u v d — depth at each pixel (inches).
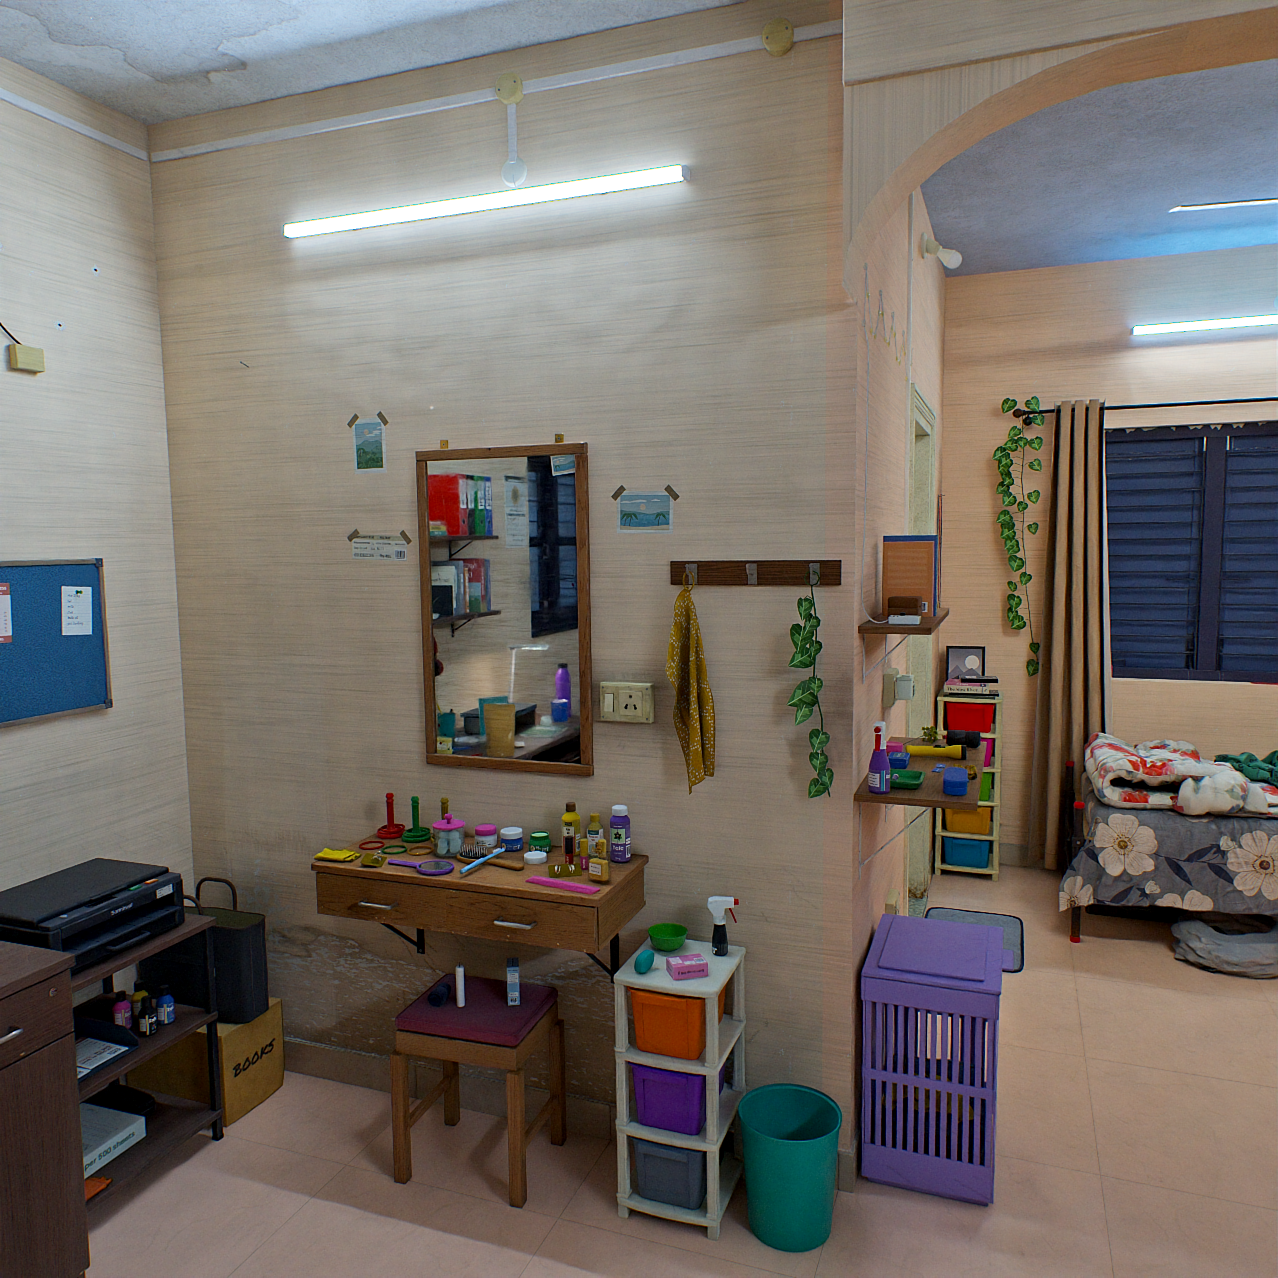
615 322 97.33
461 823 102.60
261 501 114.53
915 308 136.84
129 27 93.33
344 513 110.69
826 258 89.71
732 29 90.64
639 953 96.68
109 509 111.23
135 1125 101.42
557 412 100.44
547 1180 99.79
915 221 133.92
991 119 80.54
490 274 101.54
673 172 92.46
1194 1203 95.36
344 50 97.98
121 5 89.55
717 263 93.23
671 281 94.95
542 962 107.44
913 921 107.91
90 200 108.19
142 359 114.94
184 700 121.59
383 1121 110.33
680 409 95.89
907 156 78.77
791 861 96.46
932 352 164.27
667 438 96.64
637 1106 92.73
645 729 100.49
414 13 91.31
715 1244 90.48
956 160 128.74
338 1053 118.07
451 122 101.39
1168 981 142.25
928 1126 97.50
